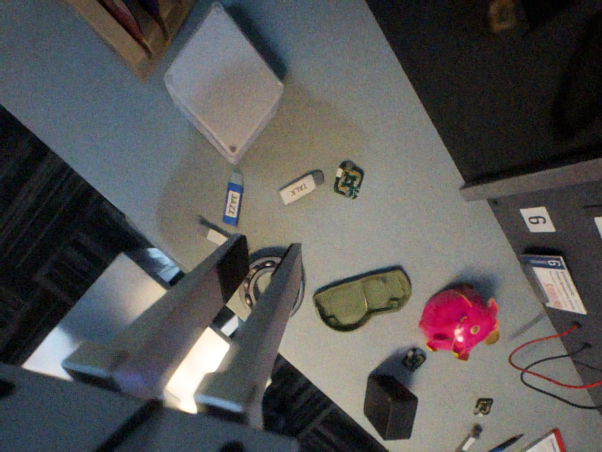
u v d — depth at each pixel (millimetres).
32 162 1004
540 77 261
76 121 327
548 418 635
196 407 95
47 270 1126
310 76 348
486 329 443
